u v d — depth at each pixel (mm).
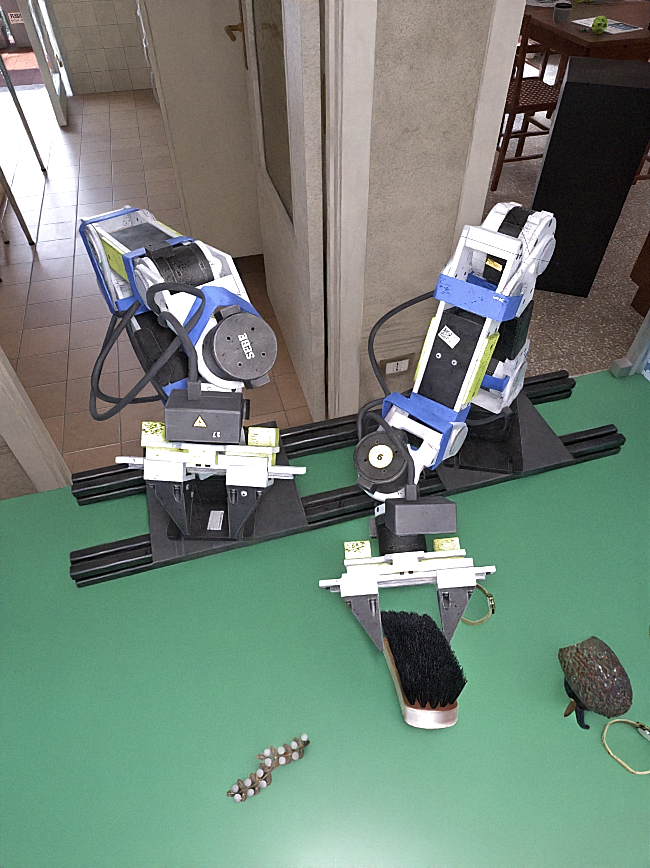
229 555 846
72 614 783
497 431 912
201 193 2313
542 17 3077
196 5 1869
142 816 623
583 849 602
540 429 958
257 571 828
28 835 611
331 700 705
